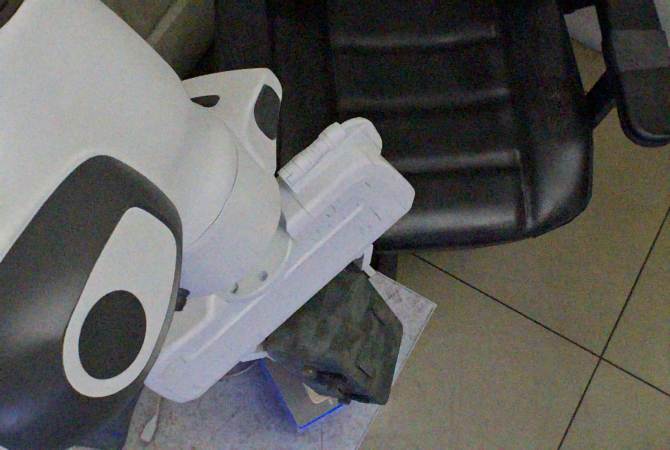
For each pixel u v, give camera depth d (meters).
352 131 0.406
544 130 1.197
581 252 1.690
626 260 1.688
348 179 0.407
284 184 0.418
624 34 1.079
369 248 0.477
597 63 1.848
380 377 0.518
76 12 0.257
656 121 1.038
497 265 1.674
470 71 1.263
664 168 1.764
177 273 0.285
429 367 1.595
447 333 1.620
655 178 1.755
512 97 1.240
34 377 0.235
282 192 0.416
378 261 1.542
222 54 1.046
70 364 0.243
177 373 0.433
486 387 1.586
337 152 0.408
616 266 1.683
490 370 1.598
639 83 1.056
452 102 1.252
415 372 1.591
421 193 1.185
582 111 1.191
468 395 1.580
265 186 0.363
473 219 1.178
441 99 1.250
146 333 0.272
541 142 1.193
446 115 1.237
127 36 0.281
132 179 0.270
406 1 1.298
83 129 0.260
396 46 1.280
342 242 0.442
